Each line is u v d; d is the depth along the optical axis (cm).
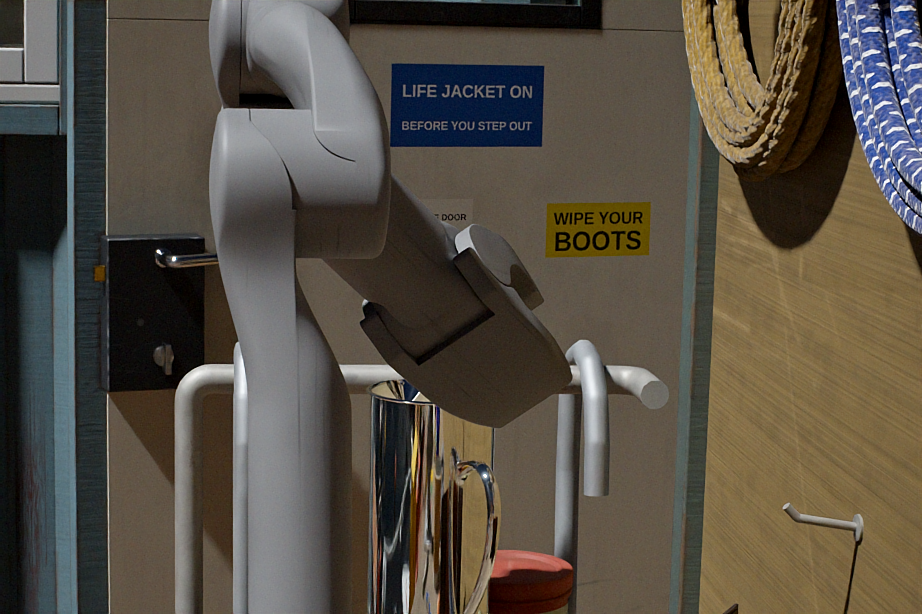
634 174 275.0
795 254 141.5
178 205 251.3
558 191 271.0
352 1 255.8
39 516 295.3
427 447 142.0
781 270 145.0
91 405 251.3
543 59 267.2
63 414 292.6
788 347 143.1
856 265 127.6
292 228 83.4
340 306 261.7
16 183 287.3
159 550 257.3
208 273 254.2
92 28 244.1
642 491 283.2
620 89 272.2
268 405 83.8
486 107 265.1
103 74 245.5
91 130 246.0
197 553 173.5
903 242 118.6
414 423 141.9
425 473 142.3
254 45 91.8
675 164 277.2
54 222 288.7
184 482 172.2
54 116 282.0
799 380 140.2
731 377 159.3
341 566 84.1
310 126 84.1
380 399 143.4
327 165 83.3
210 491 258.7
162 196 250.4
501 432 273.3
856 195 127.7
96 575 254.9
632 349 279.1
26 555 296.0
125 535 255.3
